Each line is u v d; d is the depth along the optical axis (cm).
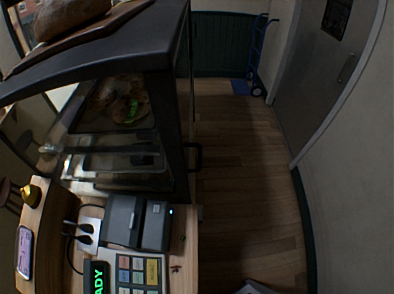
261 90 212.1
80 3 16.3
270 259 106.3
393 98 36.3
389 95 38.8
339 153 85.0
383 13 21.2
